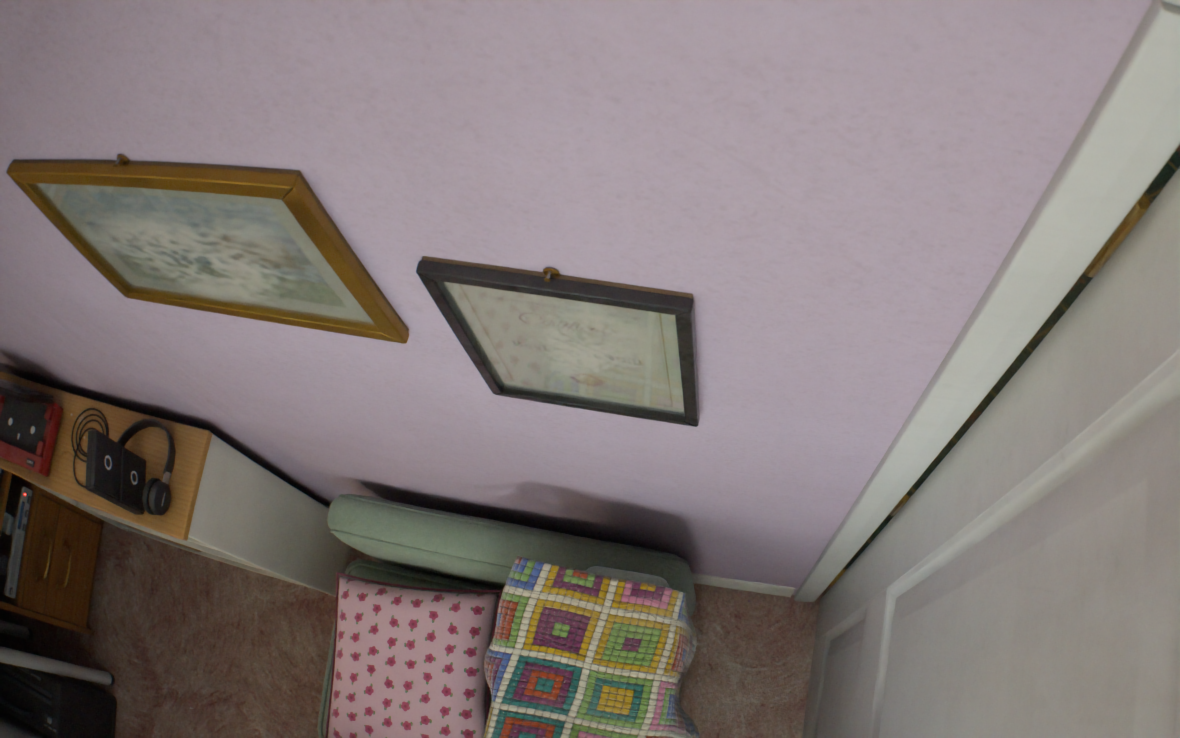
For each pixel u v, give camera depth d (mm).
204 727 1951
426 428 1234
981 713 705
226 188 602
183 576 2088
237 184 595
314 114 532
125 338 1069
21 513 1644
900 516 1246
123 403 1493
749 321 756
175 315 942
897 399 879
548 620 1280
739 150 531
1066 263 573
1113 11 380
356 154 576
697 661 2157
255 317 861
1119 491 512
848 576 1725
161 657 1998
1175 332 455
